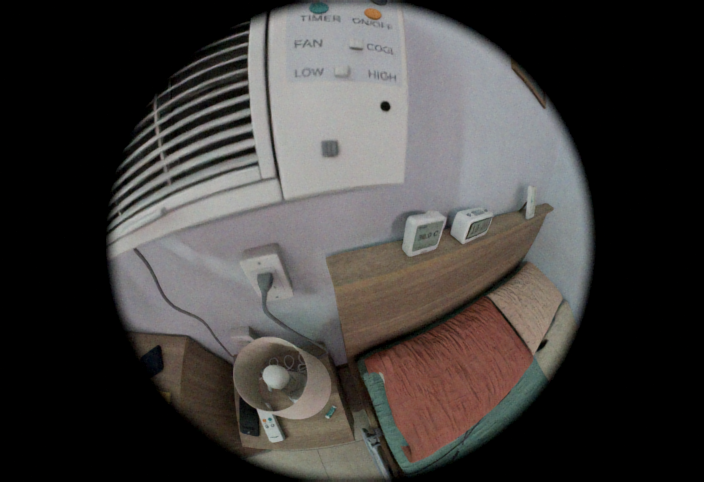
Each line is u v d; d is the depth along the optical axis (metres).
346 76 0.088
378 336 0.554
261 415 0.295
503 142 0.297
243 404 0.318
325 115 0.105
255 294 0.343
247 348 0.286
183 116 0.085
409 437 0.264
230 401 0.381
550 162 0.445
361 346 0.572
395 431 0.319
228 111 0.098
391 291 0.387
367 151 0.131
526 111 0.243
